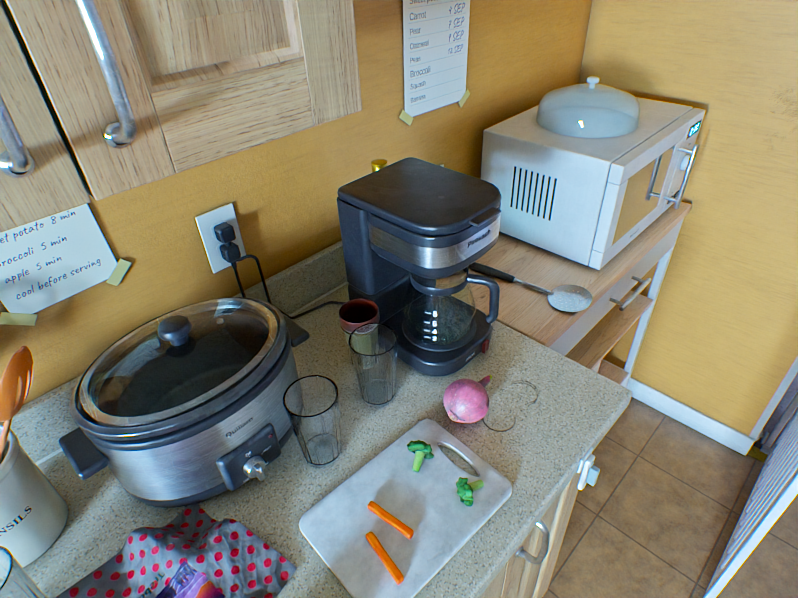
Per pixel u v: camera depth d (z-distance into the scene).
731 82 1.312
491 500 0.697
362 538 0.663
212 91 0.444
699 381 1.778
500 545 0.656
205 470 0.673
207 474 0.679
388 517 0.674
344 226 0.852
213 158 0.469
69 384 0.785
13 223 0.377
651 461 1.773
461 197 0.779
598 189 1.113
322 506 0.701
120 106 0.359
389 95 1.039
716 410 1.783
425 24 1.026
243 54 0.458
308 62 0.500
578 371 0.896
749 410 1.695
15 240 0.662
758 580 1.450
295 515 0.702
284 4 0.467
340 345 0.978
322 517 0.688
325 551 0.651
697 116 1.282
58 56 0.356
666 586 1.448
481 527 0.677
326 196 1.026
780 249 1.409
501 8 1.182
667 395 1.900
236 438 0.680
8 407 0.573
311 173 0.975
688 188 1.507
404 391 0.876
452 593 0.613
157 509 0.718
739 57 1.276
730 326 1.609
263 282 0.955
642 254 1.305
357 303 0.900
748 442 1.739
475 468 0.743
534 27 1.306
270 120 0.496
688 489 1.683
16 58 0.340
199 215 0.838
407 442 0.780
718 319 1.626
